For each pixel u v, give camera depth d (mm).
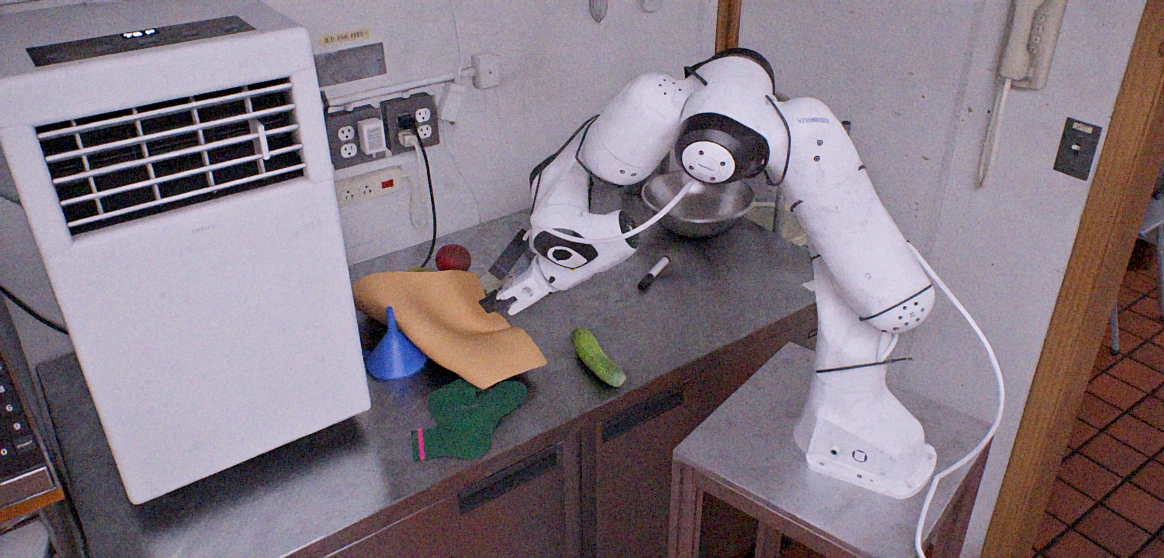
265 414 1385
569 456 1696
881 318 1205
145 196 1252
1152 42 1582
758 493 1360
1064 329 1886
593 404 1591
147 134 1201
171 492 1382
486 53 2021
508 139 2169
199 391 1302
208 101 1147
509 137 2168
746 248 2079
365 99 1904
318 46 1797
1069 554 2374
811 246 1360
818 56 2225
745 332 1783
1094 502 2536
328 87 1844
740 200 2172
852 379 1341
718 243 2100
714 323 1811
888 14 2023
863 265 1206
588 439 1661
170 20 1223
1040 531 2443
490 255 2056
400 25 1884
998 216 1948
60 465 1827
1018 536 2181
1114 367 3081
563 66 2179
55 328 1683
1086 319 1854
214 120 1245
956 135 1971
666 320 1821
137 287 1187
